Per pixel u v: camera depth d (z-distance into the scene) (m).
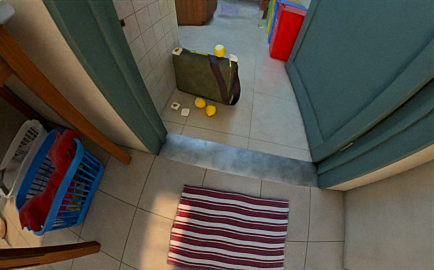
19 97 0.594
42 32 0.176
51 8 0.131
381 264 0.290
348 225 0.564
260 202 0.664
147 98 0.563
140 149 0.769
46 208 0.396
